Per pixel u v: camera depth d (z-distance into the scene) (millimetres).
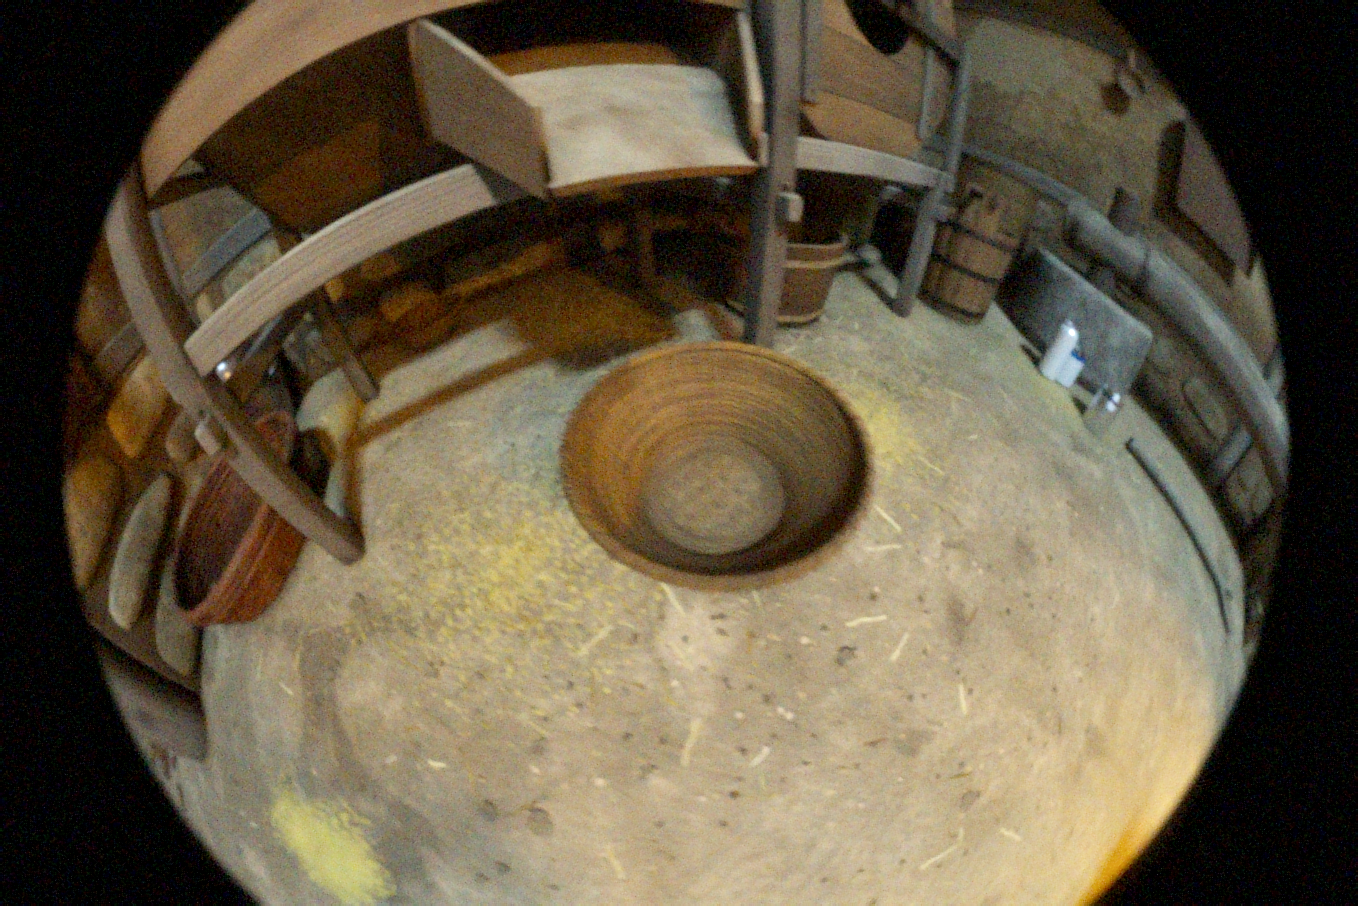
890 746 246
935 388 604
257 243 411
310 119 161
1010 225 777
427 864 145
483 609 367
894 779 220
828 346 694
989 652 287
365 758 217
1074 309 557
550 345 731
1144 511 338
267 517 304
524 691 307
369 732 242
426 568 398
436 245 768
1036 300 696
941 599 345
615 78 264
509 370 680
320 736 214
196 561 260
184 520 255
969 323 791
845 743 258
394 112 261
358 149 282
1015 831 115
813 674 312
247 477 223
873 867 154
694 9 252
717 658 333
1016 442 502
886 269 1039
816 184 949
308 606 336
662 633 353
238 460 207
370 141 284
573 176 219
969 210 717
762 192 395
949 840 148
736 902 152
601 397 436
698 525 432
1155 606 207
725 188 460
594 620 363
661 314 794
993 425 533
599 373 652
